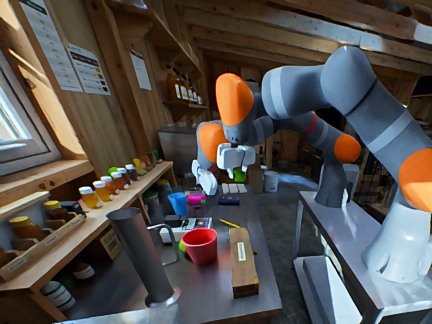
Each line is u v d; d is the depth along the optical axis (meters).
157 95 1.339
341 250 0.865
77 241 0.444
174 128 1.323
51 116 0.600
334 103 0.516
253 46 3.251
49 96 0.576
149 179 0.838
